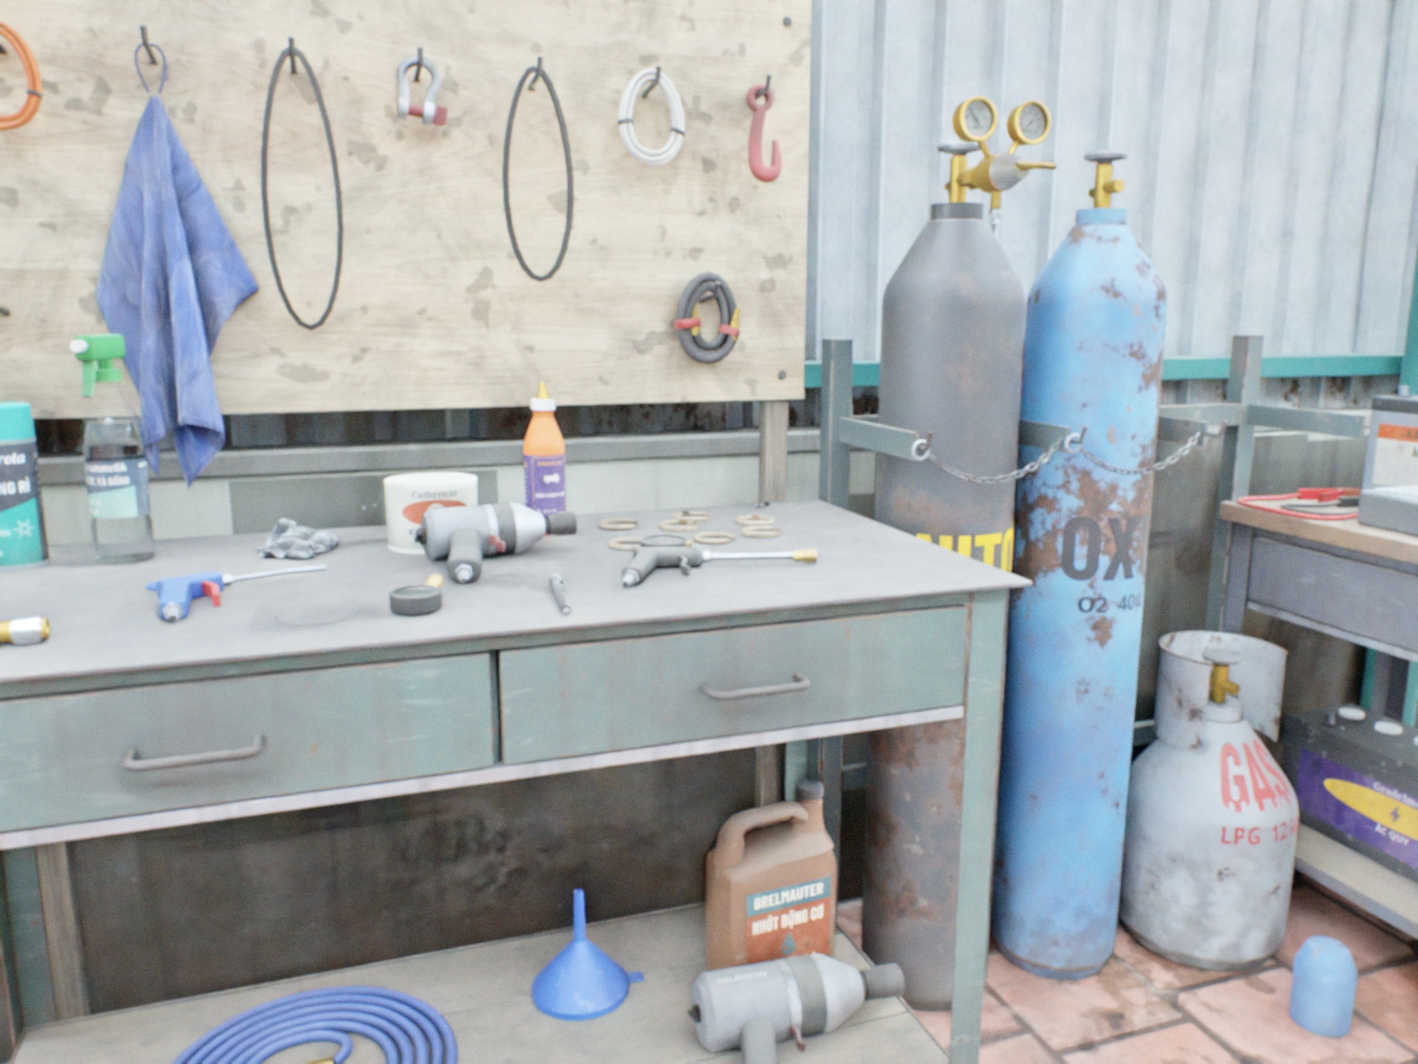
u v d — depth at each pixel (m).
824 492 1.851
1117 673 1.822
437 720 1.111
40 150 1.394
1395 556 1.792
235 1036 1.514
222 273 1.459
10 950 1.517
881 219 2.034
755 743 1.243
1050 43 2.100
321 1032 1.524
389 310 1.570
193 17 1.423
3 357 1.422
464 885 1.916
